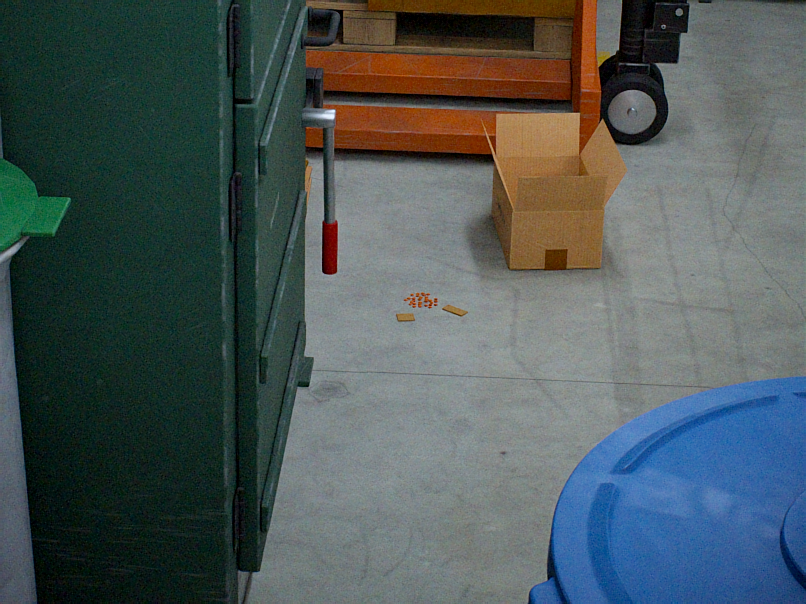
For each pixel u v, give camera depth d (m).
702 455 1.999
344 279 4.241
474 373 3.878
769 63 5.526
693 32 5.751
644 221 4.545
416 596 3.202
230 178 2.786
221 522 2.922
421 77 5.141
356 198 4.628
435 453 3.603
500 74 5.161
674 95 5.283
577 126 4.518
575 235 4.274
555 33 5.487
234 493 2.992
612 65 5.037
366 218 4.528
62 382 2.846
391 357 3.930
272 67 2.951
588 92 4.726
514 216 4.244
